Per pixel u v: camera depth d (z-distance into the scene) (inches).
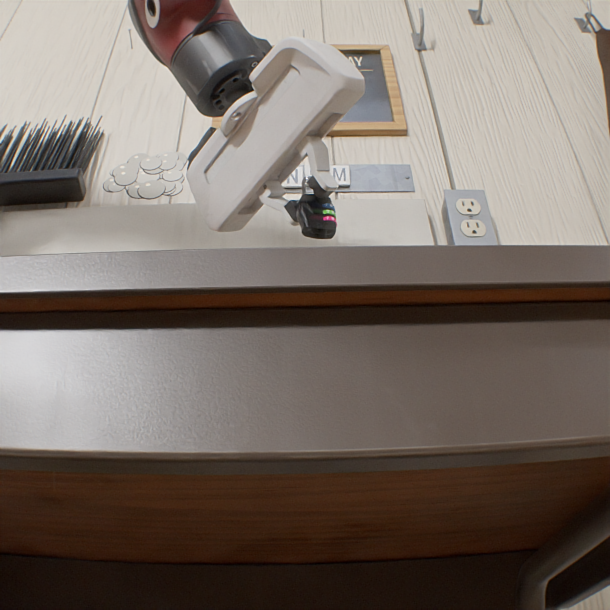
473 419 8.63
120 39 47.71
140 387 8.91
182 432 8.54
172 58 24.09
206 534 19.02
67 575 21.47
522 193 38.36
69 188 36.08
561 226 36.93
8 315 9.56
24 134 39.46
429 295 9.58
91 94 43.84
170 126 41.67
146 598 21.13
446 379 8.97
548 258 9.45
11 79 45.35
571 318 9.52
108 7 50.60
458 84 44.22
